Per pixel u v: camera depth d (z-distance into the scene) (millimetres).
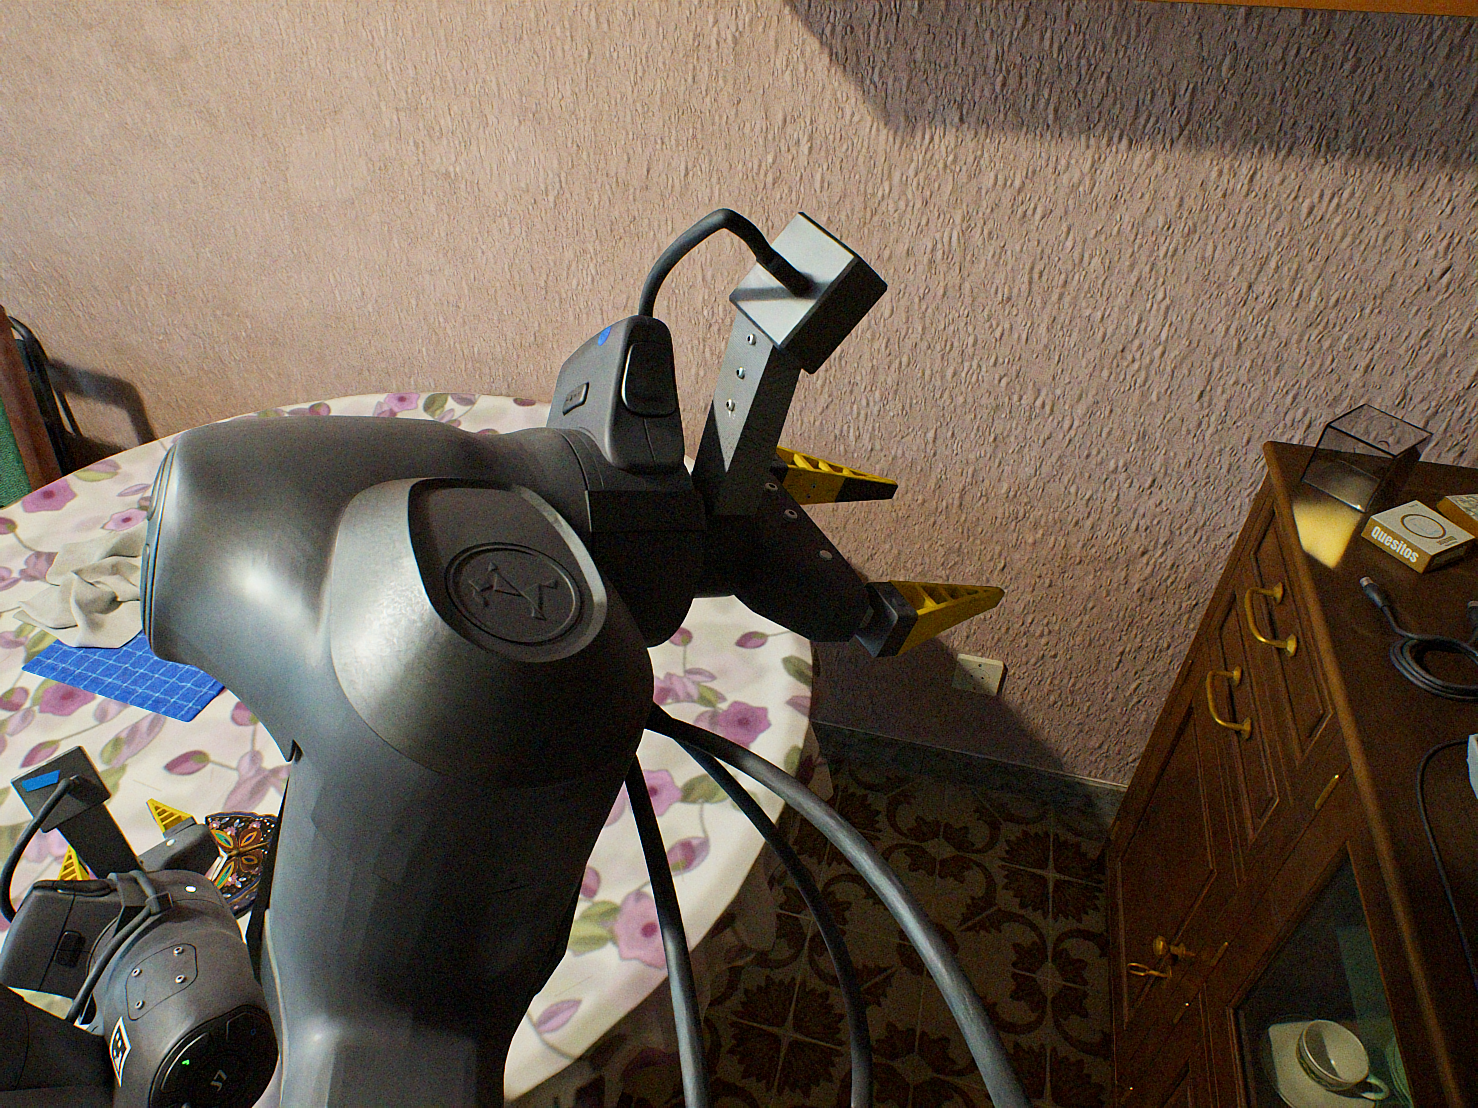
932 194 1214
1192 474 1358
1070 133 1129
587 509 335
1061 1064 1482
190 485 273
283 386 1720
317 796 252
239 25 1319
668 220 1329
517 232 1403
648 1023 832
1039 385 1336
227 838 902
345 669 237
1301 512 1051
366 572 252
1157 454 1353
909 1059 1487
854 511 1556
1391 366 1197
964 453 1435
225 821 916
